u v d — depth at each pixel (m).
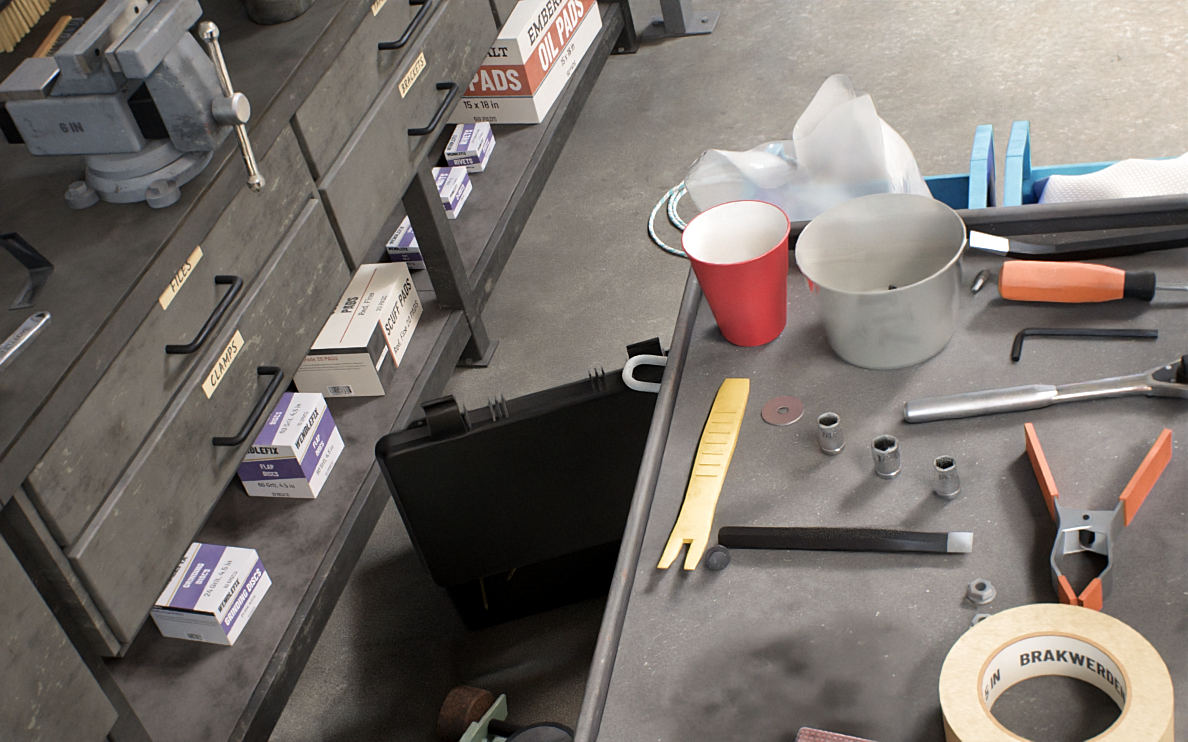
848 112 3.341
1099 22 3.384
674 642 1.020
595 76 3.529
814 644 0.993
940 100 3.296
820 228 1.289
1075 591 0.981
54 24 2.491
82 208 2.022
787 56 3.574
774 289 1.191
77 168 2.108
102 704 1.866
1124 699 0.894
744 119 3.413
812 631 1.002
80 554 1.825
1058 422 1.094
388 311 2.761
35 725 1.760
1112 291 1.163
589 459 2.192
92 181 2.025
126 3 1.959
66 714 1.807
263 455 2.532
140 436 1.925
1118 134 3.065
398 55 2.550
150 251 1.905
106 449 1.865
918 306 1.221
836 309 1.241
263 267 2.197
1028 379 1.133
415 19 2.522
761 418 1.164
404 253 2.999
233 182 2.062
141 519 1.929
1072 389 1.096
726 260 1.241
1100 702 0.917
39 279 1.908
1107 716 0.909
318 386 2.756
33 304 1.867
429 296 2.937
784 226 1.192
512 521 2.240
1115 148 3.033
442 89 2.682
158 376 1.958
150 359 1.942
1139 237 1.202
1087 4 3.450
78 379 1.777
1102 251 1.209
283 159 2.225
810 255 1.302
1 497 1.665
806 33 3.633
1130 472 1.045
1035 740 0.907
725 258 1.240
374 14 2.473
